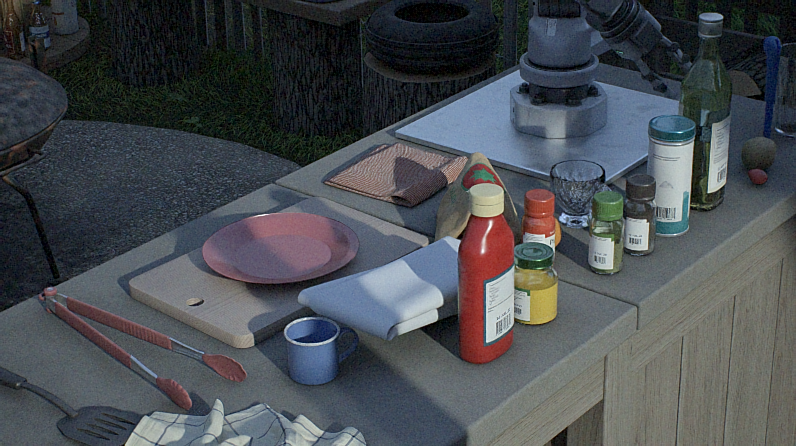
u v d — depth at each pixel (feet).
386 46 13.282
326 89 15.086
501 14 18.255
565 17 7.618
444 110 8.067
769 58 7.490
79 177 14.464
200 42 17.585
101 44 17.877
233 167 14.594
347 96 15.204
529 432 6.051
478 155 6.863
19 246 13.193
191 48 16.767
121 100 16.166
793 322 7.922
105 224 13.543
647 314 6.321
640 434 6.862
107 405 5.660
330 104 15.152
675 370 6.970
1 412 5.634
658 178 6.684
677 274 6.471
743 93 11.421
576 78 7.616
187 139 15.234
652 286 6.380
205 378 5.813
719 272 7.036
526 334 6.054
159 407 5.640
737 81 11.417
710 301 7.044
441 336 6.055
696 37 12.957
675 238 6.770
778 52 7.454
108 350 5.946
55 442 5.451
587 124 7.692
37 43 12.816
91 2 19.111
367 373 5.819
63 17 17.597
